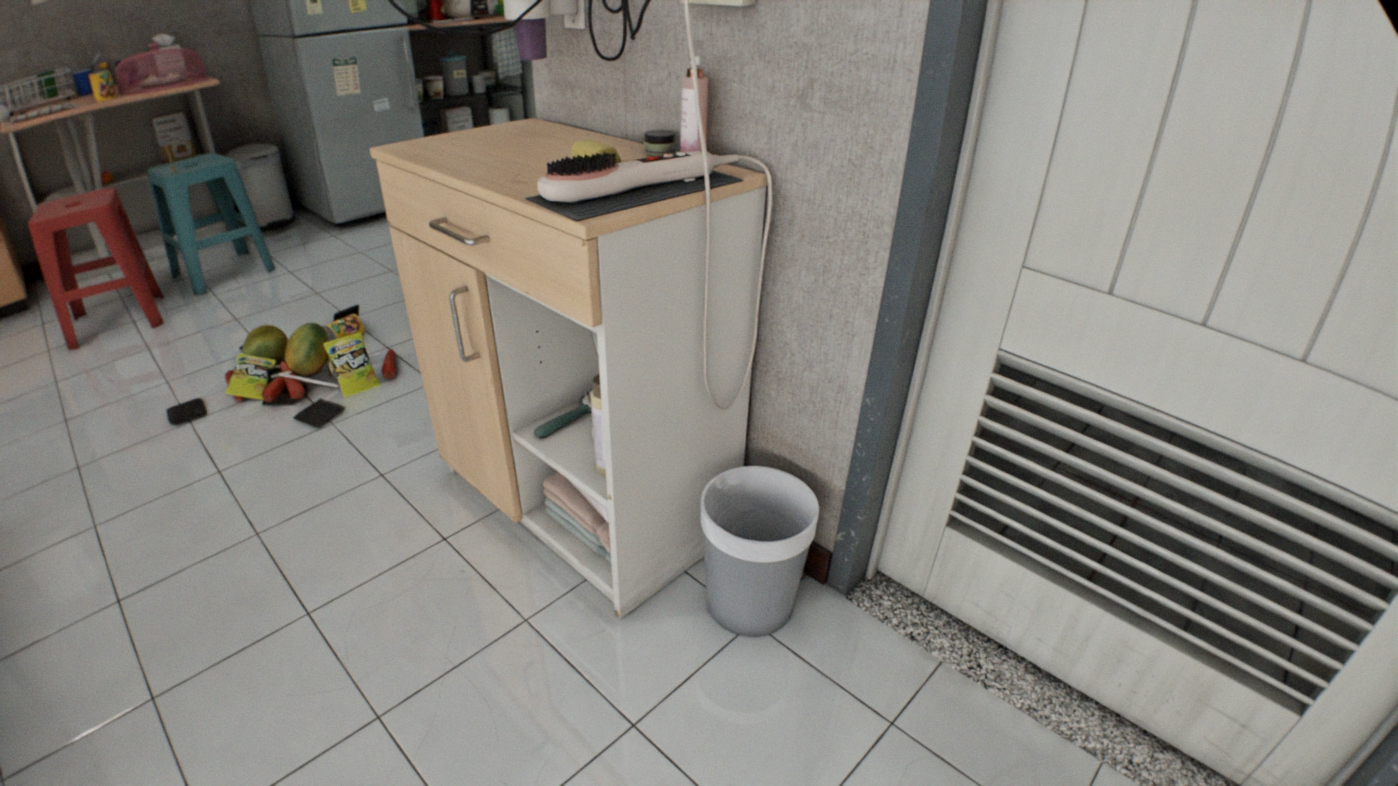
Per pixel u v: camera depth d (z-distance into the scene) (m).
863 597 1.328
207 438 1.738
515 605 1.307
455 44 3.655
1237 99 0.686
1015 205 0.915
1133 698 1.062
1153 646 1.005
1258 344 0.765
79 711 1.057
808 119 0.991
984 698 1.143
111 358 2.095
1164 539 1.464
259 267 2.727
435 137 1.270
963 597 1.246
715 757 1.058
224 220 2.741
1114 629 1.045
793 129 1.016
